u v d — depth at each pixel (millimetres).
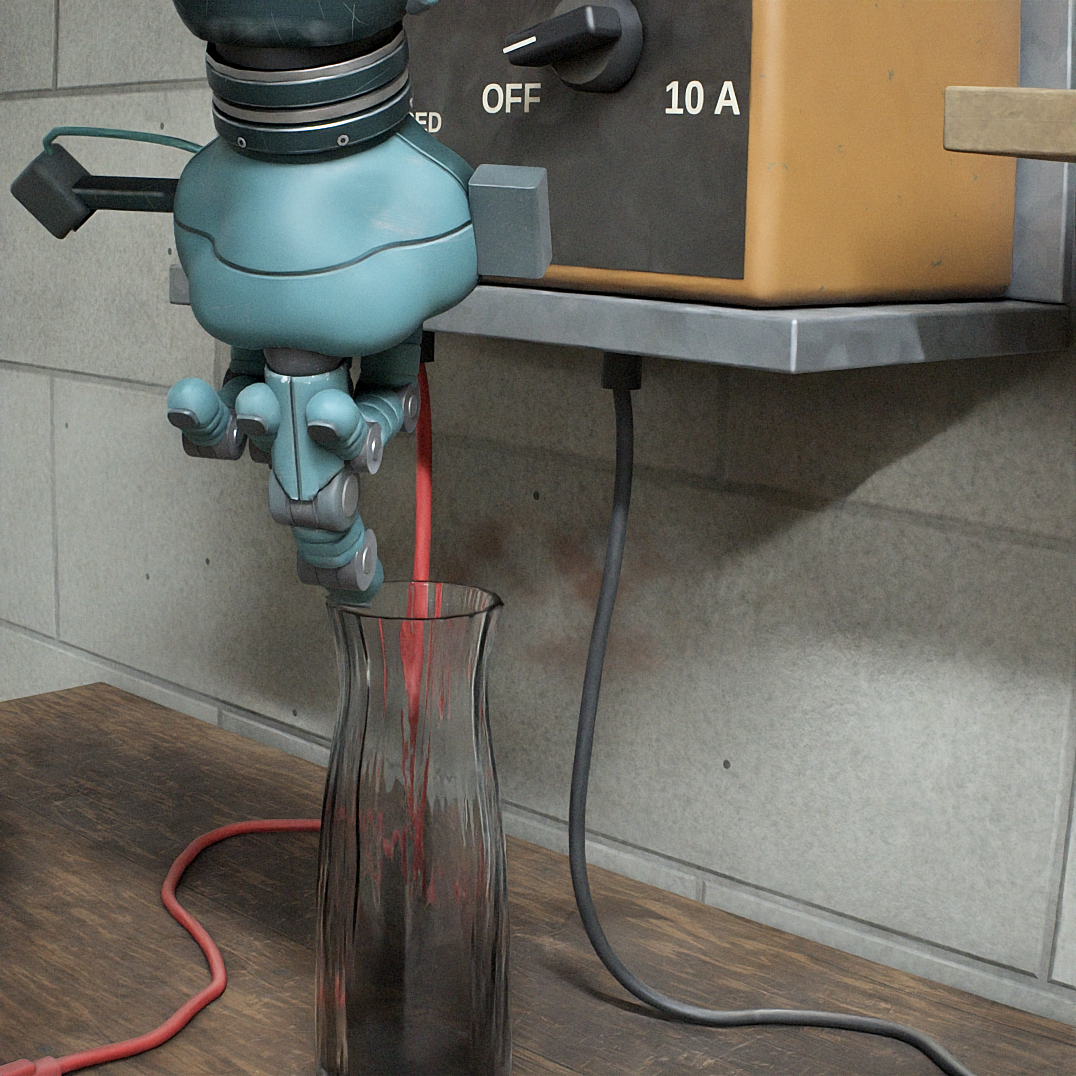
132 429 1262
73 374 1306
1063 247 755
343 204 532
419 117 750
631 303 674
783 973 863
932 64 699
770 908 926
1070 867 803
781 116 635
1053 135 571
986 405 806
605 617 766
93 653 1332
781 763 910
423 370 828
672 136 662
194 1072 745
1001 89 583
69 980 826
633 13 661
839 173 664
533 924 916
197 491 1217
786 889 917
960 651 831
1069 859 803
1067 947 808
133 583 1284
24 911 901
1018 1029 800
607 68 662
